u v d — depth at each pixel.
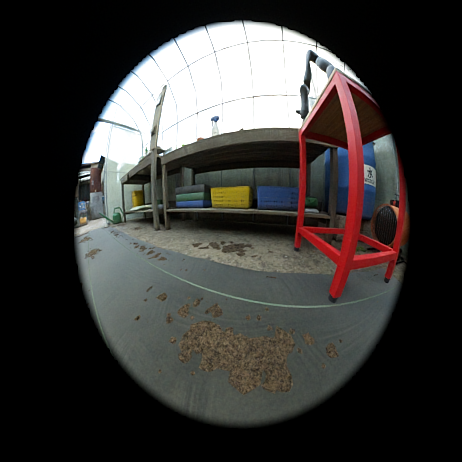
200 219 1.647
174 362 0.111
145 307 0.201
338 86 0.119
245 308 0.258
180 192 1.017
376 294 0.165
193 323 0.203
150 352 0.106
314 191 1.199
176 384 0.075
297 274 0.385
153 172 0.844
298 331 0.180
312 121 0.337
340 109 0.223
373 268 0.290
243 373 0.114
